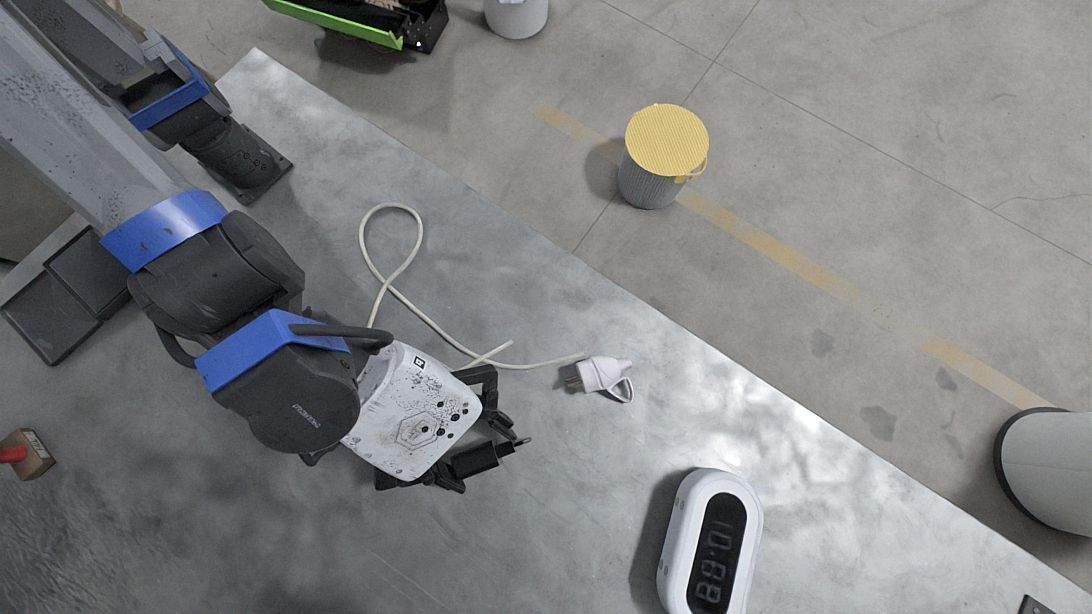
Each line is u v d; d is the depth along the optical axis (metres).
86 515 0.461
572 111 1.650
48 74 0.213
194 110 0.439
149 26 1.762
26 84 0.210
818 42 1.733
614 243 1.508
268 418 0.244
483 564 0.448
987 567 0.446
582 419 0.486
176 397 0.493
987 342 1.414
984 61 1.707
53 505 0.464
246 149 0.512
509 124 1.636
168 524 0.459
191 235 0.245
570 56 1.718
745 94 1.669
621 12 1.775
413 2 1.751
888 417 1.352
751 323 1.432
